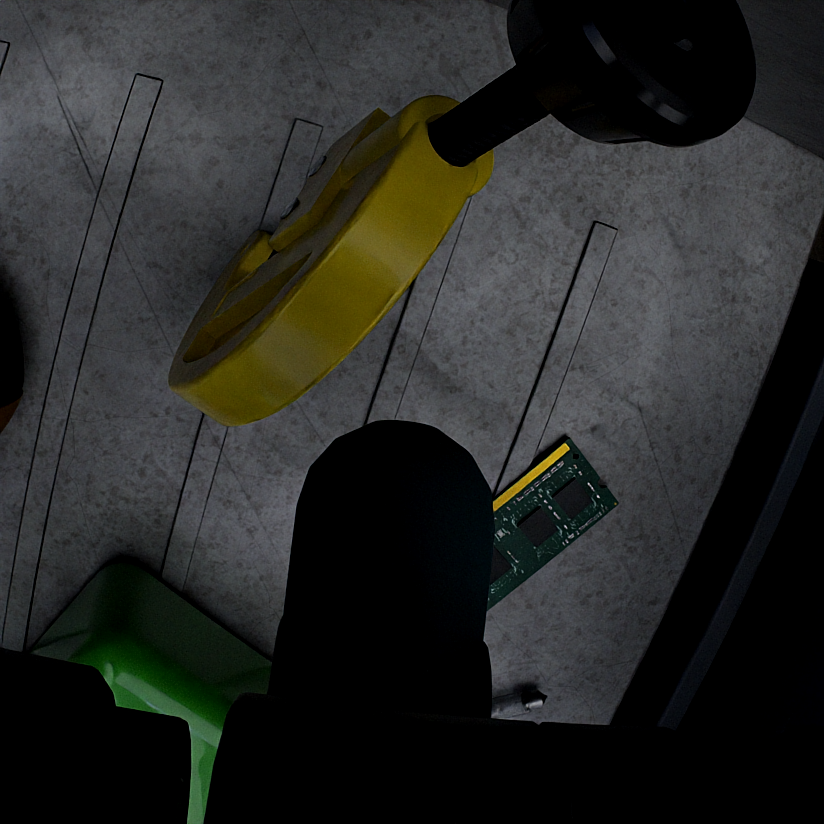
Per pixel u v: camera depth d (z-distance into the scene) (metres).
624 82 0.115
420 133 0.168
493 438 0.285
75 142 0.237
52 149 0.236
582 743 0.051
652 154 0.268
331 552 0.135
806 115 0.225
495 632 0.307
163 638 0.246
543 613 0.308
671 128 0.120
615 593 0.312
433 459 0.139
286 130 0.247
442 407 0.279
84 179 0.240
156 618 0.253
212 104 0.241
